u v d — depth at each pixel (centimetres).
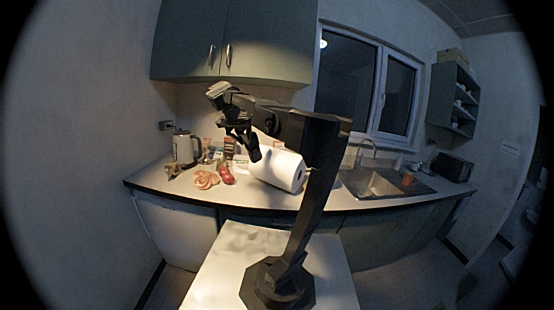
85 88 28.8
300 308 22.8
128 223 55.8
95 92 34.3
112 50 36.2
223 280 29.1
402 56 92.5
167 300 56.6
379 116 110.8
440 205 71.7
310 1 55.5
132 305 36.5
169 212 63.1
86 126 32.6
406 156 119.9
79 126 29.2
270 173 67.6
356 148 116.2
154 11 50.3
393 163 119.8
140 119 66.8
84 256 22.9
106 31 28.8
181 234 68.3
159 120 85.3
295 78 69.5
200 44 62.4
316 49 97.1
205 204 57.2
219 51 64.3
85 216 29.7
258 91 102.1
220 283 28.1
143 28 48.8
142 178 60.8
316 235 48.8
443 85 79.4
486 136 62.8
